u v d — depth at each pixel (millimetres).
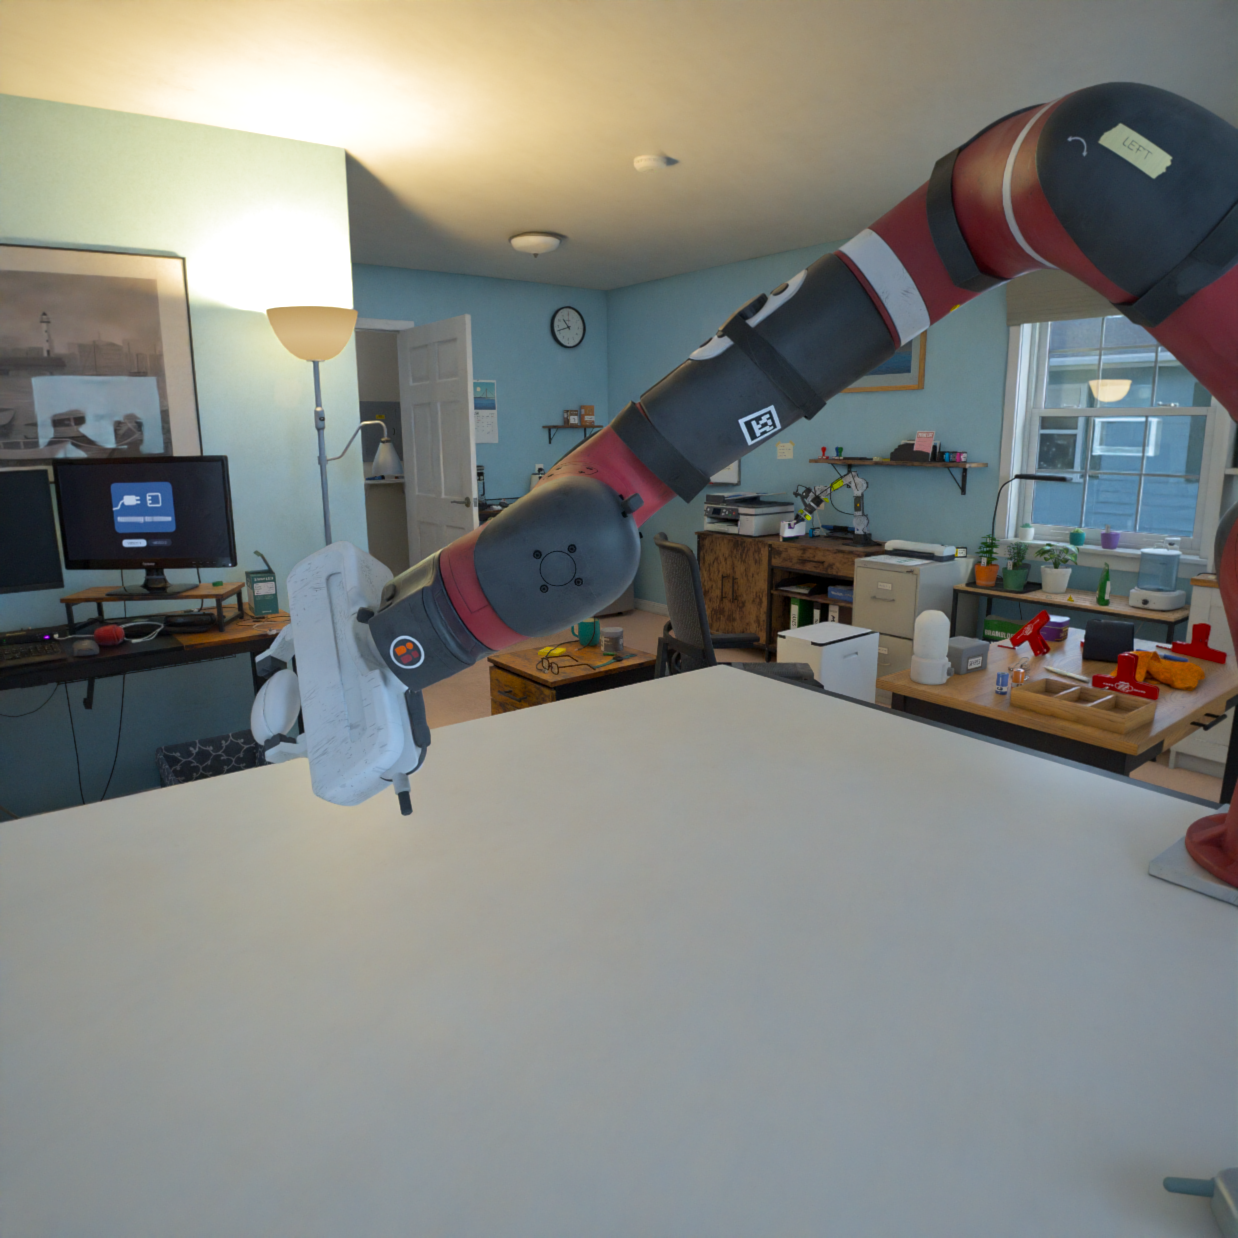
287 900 798
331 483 3367
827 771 1099
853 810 983
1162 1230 442
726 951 716
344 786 577
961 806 988
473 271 5671
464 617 570
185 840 918
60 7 2008
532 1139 520
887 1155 503
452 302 5750
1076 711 1760
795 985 669
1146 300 458
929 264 592
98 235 2732
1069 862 852
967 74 2527
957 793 1025
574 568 551
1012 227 513
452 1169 497
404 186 3693
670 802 1012
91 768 2993
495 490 6203
